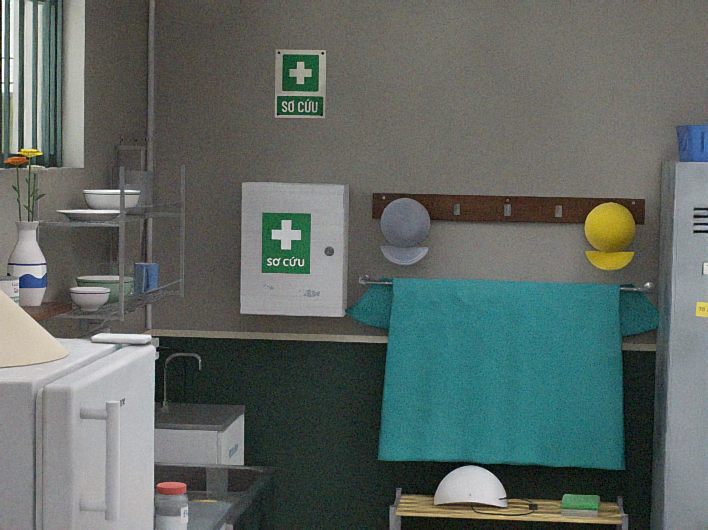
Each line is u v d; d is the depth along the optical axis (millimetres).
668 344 5046
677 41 5401
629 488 5524
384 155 5532
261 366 5629
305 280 5439
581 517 5272
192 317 5642
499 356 5426
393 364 5455
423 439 5461
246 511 4447
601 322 5382
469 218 5496
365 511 5626
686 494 5055
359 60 5518
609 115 5442
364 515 5628
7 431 2391
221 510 4138
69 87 4714
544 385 5414
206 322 5638
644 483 5517
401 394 5453
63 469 2386
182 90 5590
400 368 5450
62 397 2379
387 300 5503
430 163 5517
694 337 5018
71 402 2381
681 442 5045
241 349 5632
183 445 5103
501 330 5419
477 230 5516
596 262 5404
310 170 5562
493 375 5426
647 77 5420
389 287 5493
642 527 5529
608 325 5380
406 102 5511
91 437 2486
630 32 5415
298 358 5613
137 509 2805
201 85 5581
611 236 5334
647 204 5450
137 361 2778
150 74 5486
